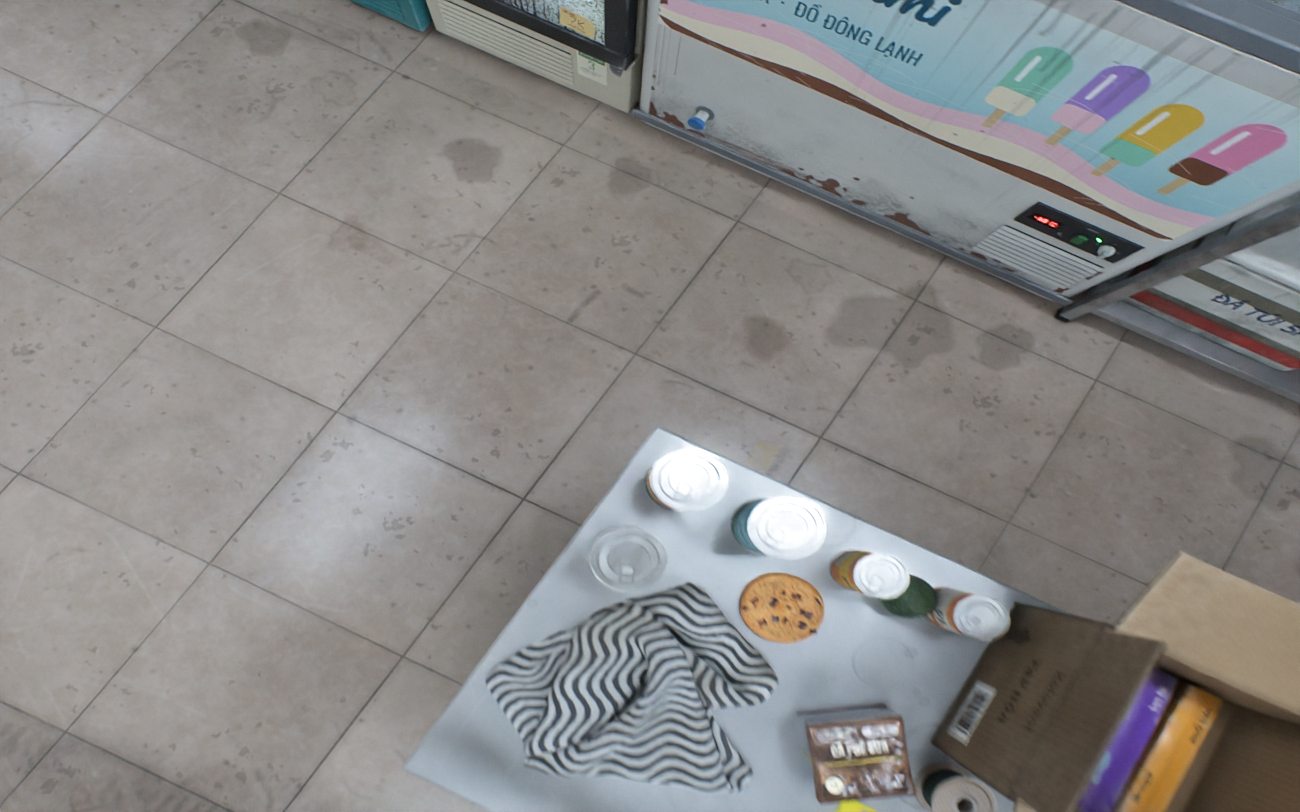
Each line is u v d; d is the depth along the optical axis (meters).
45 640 1.500
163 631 1.513
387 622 1.538
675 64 1.455
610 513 0.853
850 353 1.697
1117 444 1.686
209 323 1.641
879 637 0.841
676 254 1.723
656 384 1.662
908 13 1.092
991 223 1.499
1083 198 1.307
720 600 0.840
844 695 0.827
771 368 1.681
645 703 0.758
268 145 1.728
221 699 1.494
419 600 1.549
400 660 1.524
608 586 0.731
